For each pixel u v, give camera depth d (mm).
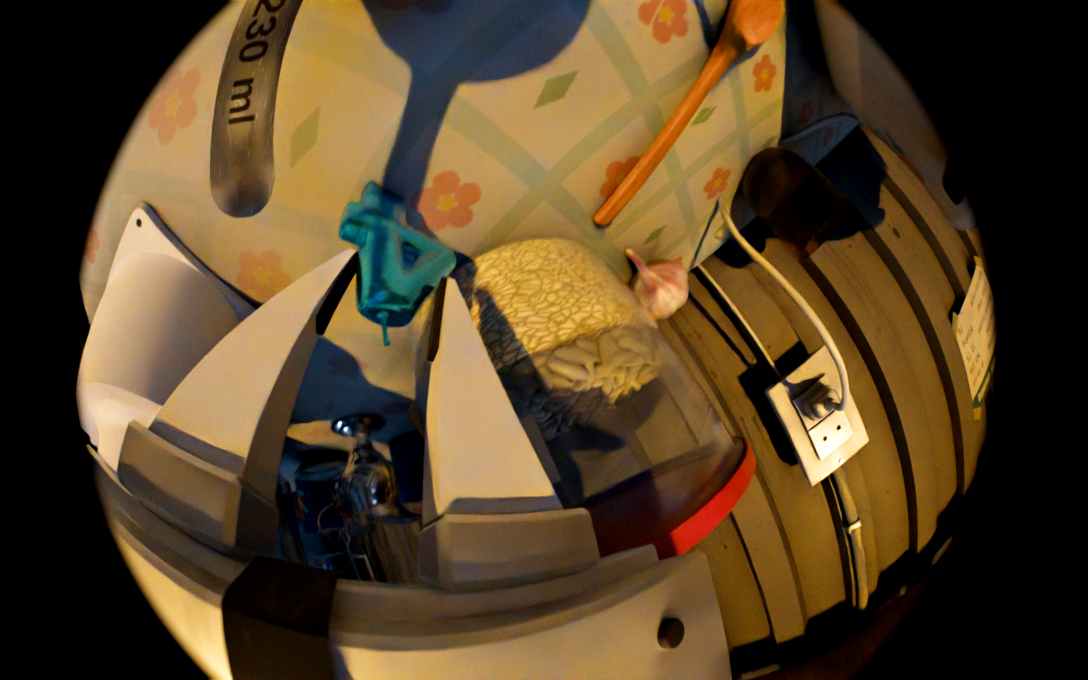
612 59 77
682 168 149
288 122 51
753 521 218
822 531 165
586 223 168
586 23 59
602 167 133
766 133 130
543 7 50
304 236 94
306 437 245
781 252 252
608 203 150
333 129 65
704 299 316
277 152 58
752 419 261
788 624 128
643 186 155
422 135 86
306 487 337
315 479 317
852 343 185
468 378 61
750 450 109
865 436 131
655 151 118
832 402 137
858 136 121
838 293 188
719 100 102
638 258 209
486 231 144
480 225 139
